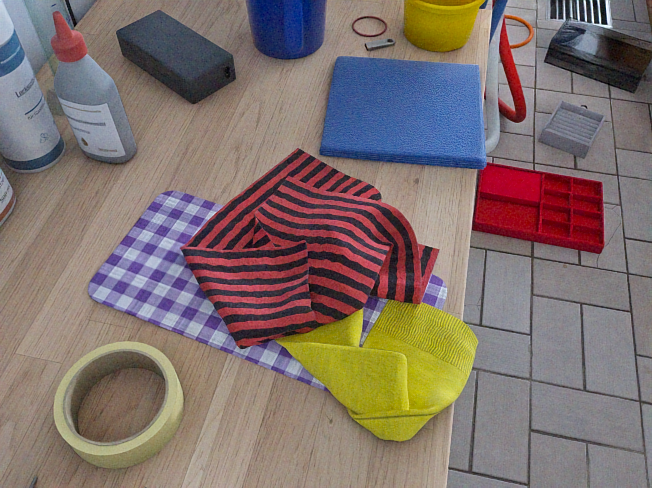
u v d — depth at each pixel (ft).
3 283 1.909
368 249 1.884
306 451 1.589
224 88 2.491
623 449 4.524
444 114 2.339
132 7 2.852
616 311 5.240
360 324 1.772
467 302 5.296
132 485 1.537
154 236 2.015
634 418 4.661
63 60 1.899
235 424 1.633
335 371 1.654
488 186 5.995
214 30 2.740
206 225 2.035
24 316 1.836
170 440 1.607
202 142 2.297
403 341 1.769
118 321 1.826
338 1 2.885
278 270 1.906
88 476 1.550
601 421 4.647
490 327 5.151
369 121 2.315
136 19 2.792
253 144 2.291
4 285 1.904
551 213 5.861
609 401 4.744
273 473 1.555
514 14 7.993
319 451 1.589
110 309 1.851
